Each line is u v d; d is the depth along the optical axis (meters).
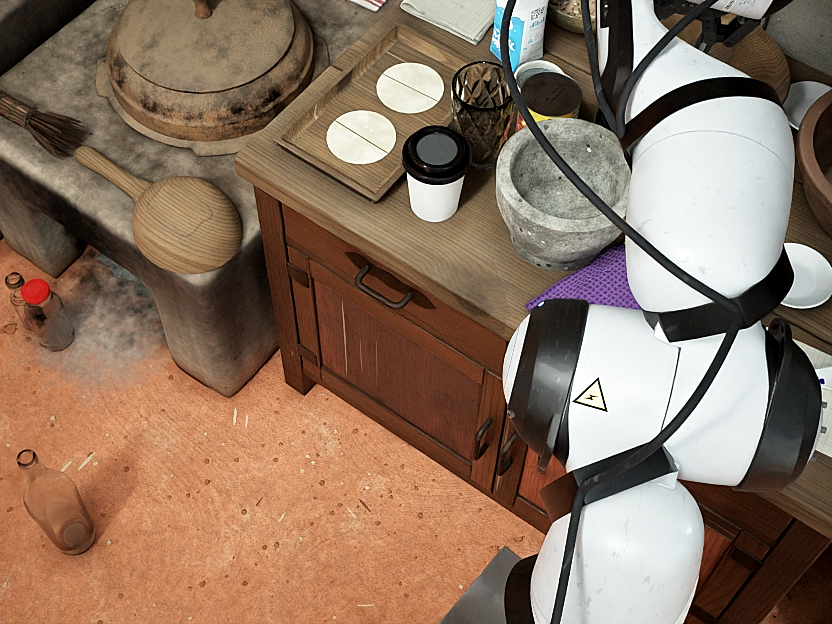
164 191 1.707
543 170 1.426
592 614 0.764
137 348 2.060
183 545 1.867
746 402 0.755
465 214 1.458
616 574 0.742
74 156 1.831
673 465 0.764
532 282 1.405
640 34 0.836
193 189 1.711
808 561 1.366
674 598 0.757
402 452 1.961
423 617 1.811
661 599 0.752
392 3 2.026
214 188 1.733
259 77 1.814
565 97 1.430
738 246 0.728
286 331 1.854
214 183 1.807
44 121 1.828
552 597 0.786
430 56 1.589
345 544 1.873
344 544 1.873
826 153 1.484
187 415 1.992
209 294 1.740
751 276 0.732
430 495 1.921
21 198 1.912
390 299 1.553
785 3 0.941
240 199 1.791
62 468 1.935
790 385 0.758
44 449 1.953
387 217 1.453
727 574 1.520
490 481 1.784
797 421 0.756
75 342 2.064
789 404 0.755
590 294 1.367
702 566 1.562
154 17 1.841
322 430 1.981
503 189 1.330
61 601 1.815
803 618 1.821
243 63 1.803
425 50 1.594
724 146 0.758
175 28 1.824
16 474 1.928
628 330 0.776
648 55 0.811
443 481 1.934
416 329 1.569
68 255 2.126
